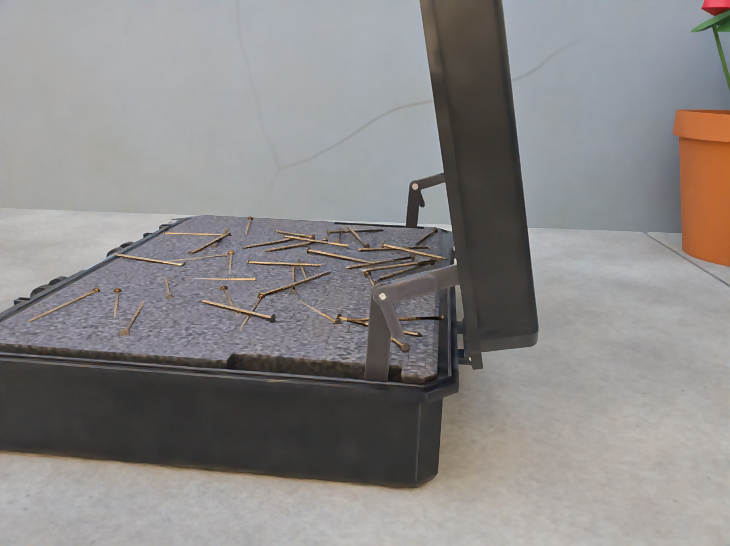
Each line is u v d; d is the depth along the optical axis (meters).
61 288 0.611
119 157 1.315
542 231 1.289
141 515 0.433
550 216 1.311
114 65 1.266
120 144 1.308
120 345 0.478
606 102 1.246
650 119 1.251
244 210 1.335
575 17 1.206
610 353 0.716
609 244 1.200
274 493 0.460
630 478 0.490
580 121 1.257
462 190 0.399
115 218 1.291
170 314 0.542
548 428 0.557
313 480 0.476
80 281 0.618
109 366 0.454
